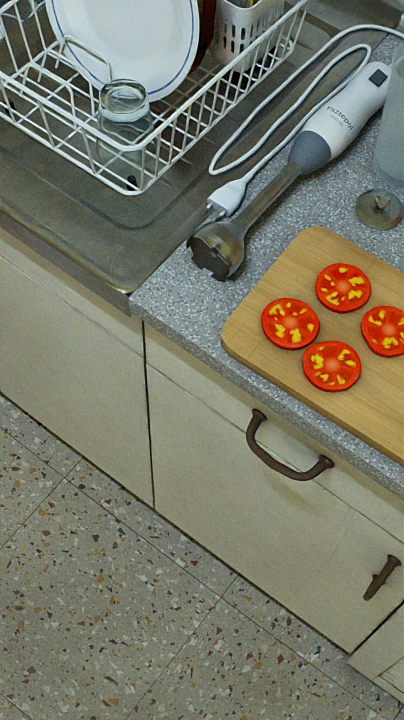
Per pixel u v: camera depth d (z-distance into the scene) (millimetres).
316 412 939
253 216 1014
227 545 1543
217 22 1129
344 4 1253
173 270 1017
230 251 968
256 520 1343
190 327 982
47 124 1033
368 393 935
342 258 1016
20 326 1388
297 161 1051
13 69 1169
